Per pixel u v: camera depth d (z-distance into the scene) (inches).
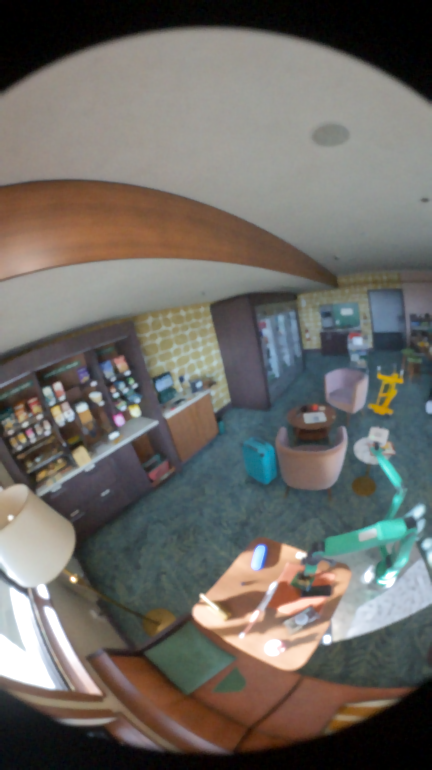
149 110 8.54
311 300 261.59
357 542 17.80
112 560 62.19
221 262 45.73
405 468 64.71
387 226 48.84
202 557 61.51
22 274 16.67
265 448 84.89
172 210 32.57
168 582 52.45
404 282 162.27
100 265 27.42
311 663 15.53
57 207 17.08
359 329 213.46
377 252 93.47
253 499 84.05
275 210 47.43
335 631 14.73
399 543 15.63
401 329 260.70
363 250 92.51
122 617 37.66
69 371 85.18
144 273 40.45
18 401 66.67
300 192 35.76
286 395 176.69
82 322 71.23
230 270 58.68
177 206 33.31
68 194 17.47
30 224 15.07
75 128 7.15
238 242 49.82
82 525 71.05
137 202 26.65
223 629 20.69
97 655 11.90
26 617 12.08
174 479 109.47
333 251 99.53
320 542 21.38
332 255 110.21
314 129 12.01
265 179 30.50
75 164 14.08
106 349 98.60
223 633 19.85
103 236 23.90
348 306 229.50
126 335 86.85
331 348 249.98
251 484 93.23
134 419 110.77
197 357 150.03
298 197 38.63
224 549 63.30
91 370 89.64
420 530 36.60
